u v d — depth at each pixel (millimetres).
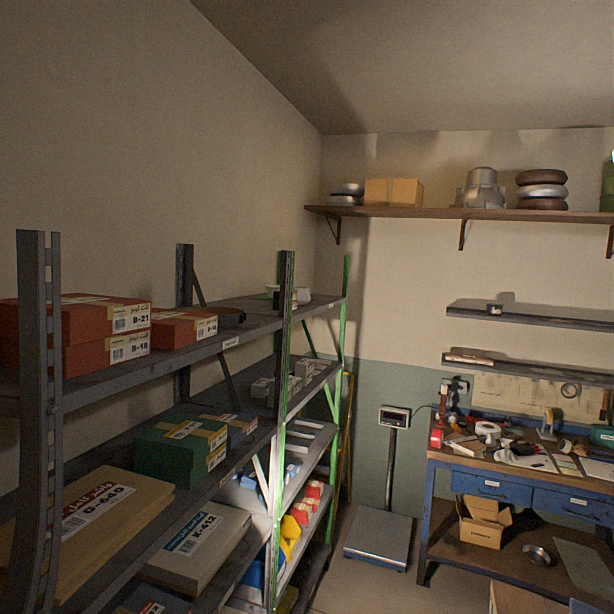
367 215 2844
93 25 1138
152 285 1451
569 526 2802
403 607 2315
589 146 2562
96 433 1271
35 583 626
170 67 1435
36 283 567
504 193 2477
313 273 3173
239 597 1673
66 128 1079
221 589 1233
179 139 1519
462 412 2936
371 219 3016
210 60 1655
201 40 1587
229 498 1687
